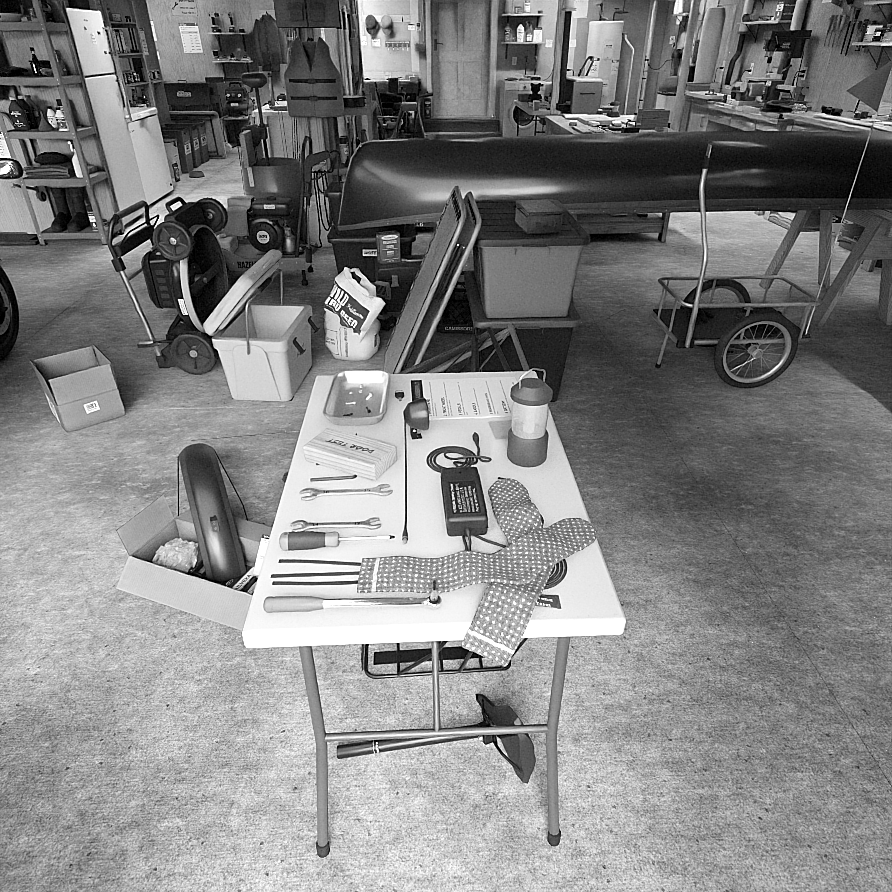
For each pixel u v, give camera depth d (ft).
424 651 6.100
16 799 4.955
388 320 12.754
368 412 5.148
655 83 34.641
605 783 5.039
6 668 5.971
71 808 4.893
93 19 17.912
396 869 4.525
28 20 15.324
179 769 5.143
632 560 7.171
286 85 16.314
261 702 5.652
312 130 17.319
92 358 10.090
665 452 9.031
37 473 8.621
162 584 6.538
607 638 6.243
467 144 11.769
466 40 33.599
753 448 9.116
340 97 16.497
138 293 14.645
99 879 4.486
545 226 8.837
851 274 12.378
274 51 32.688
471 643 3.307
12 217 18.706
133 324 13.071
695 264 16.451
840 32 19.602
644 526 7.668
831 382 10.842
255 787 5.017
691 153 11.355
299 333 10.259
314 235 17.696
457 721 5.490
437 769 5.134
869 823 4.796
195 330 11.047
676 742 5.330
